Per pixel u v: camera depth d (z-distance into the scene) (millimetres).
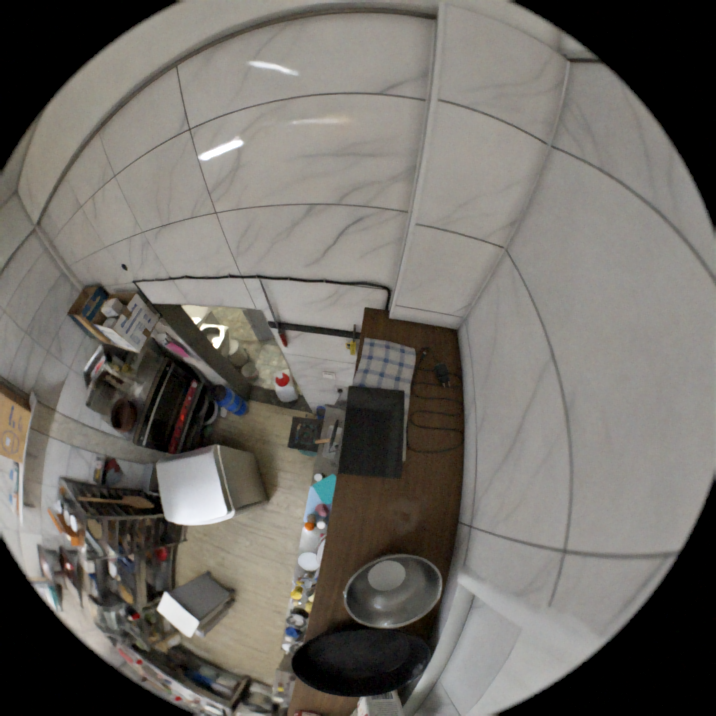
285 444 2430
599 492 107
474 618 197
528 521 213
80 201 318
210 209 517
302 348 1218
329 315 924
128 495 1325
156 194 433
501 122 179
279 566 1655
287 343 1197
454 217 404
